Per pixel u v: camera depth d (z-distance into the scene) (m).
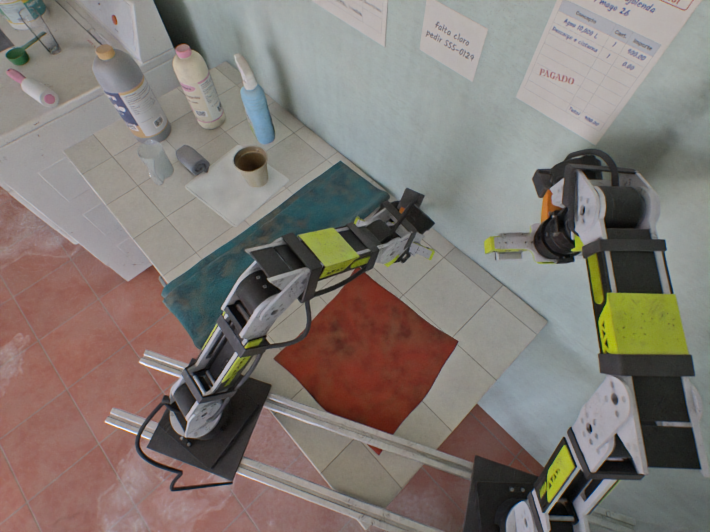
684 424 0.380
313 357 0.887
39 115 1.204
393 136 0.924
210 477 1.557
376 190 1.084
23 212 2.157
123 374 1.746
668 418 0.375
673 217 0.553
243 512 1.501
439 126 0.788
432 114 0.781
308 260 0.546
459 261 0.995
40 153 1.270
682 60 0.436
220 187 1.110
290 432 0.816
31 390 1.719
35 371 1.757
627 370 0.385
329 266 0.566
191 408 0.645
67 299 1.916
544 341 0.992
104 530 1.480
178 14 1.432
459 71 0.667
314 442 0.807
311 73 1.017
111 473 1.567
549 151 0.635
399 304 0.943
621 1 0.443
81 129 1.309
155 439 0.779
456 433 1.620
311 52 0.957
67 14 1.444
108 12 1.307
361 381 0.861
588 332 0.844
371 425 0.820
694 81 0.440
